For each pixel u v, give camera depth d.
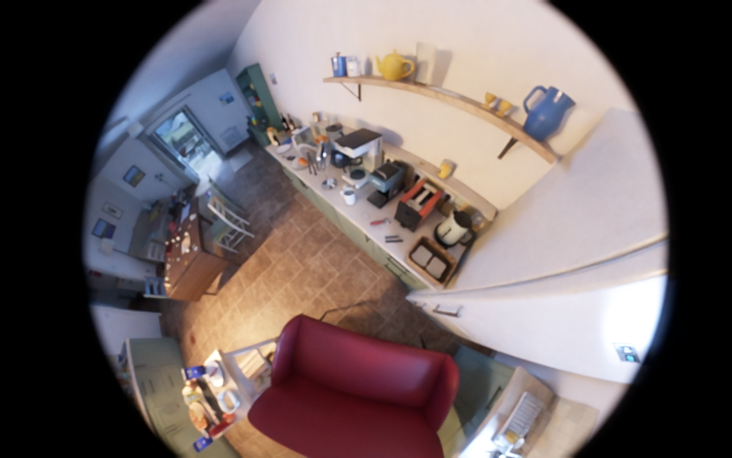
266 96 1.312
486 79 0.300
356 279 1.616
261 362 0.810
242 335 1.227
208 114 1.939
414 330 1.373
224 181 2.501
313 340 0.878
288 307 1.443
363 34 0.365
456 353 1.225
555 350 0.197
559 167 0.274
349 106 0.879
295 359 0.812
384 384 0.753
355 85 0.692
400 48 0.372
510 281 0.305
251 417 0.301
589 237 0.118
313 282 1.586
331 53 0.536
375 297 1.532
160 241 1.360
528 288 0.227
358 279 1.617
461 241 0.769
